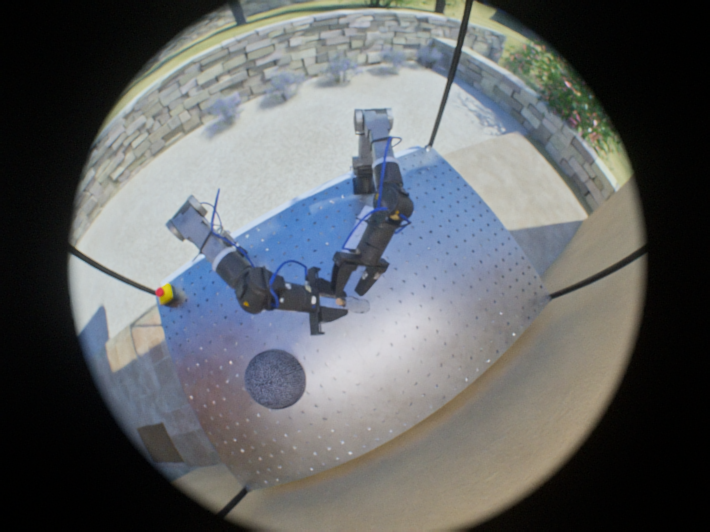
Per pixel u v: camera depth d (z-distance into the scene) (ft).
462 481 0.986
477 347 2.257
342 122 7.840
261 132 7.756
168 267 5.745
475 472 1.007
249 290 1.194
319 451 1.860
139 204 6.750
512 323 2.338
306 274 1.629
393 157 1.487
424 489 1.111
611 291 1.500
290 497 1.576
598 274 1.523
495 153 6.723
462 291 2.490
